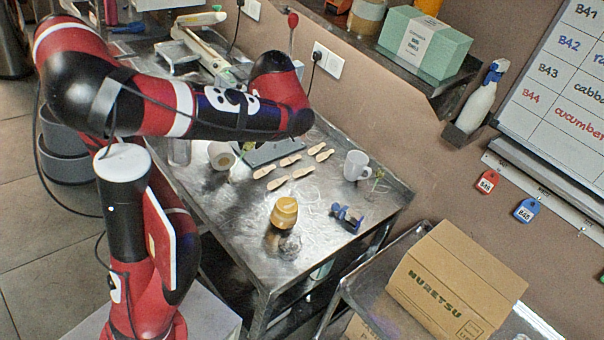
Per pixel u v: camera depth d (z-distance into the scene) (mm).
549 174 1119
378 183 1599
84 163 2311
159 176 901
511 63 1149
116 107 524
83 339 978
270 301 1227
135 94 544
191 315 1080
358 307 1194
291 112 769
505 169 1256
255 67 857
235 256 1243
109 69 531
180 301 834
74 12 2541
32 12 3566
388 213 1487
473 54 1222
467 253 1185
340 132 1714
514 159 1135
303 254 1275
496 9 1130
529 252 1295
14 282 1886
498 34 1149
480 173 1335
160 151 1485
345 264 1714
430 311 1162
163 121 586
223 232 1276
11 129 2608
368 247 1807
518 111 1162
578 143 1071
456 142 1227
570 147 1089
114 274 758
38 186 2321
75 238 2126
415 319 1217
